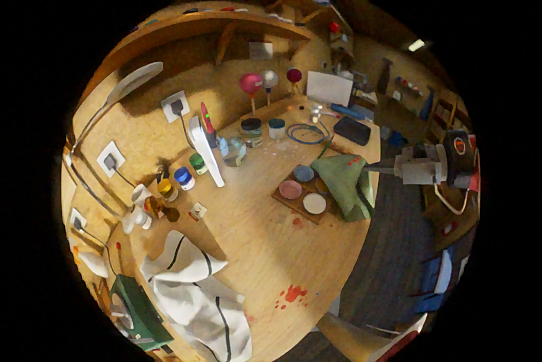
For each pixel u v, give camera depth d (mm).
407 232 901
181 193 307
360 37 826
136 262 175
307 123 501
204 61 259
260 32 272
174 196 285
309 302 159
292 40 407
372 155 379
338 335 218
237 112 517
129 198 271
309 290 173
